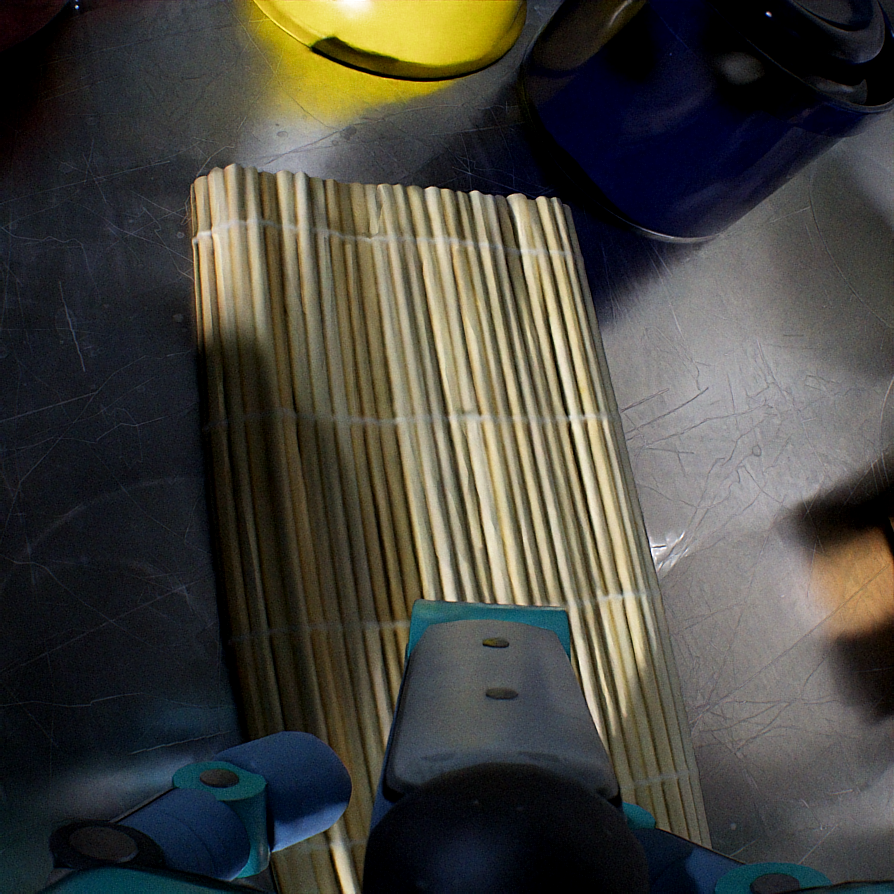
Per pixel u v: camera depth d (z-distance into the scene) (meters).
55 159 0.220
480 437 0.235
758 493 0.281
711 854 0.096
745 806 0.235
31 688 0.170
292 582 0.197
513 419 0.241
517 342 0.250
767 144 0.254
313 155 0.256
